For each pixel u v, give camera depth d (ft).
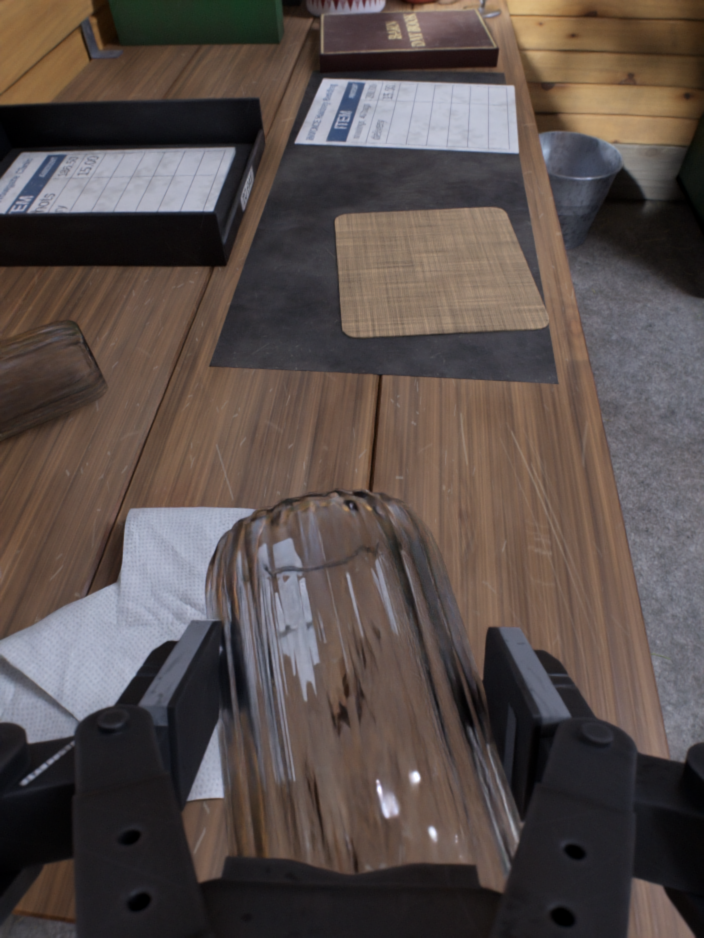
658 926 0.833
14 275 1.848
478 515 1.263
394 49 2.701
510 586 1.163
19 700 1.053
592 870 0.202
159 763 0.278
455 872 0.228
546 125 6.042
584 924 0.182
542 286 1.725
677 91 5.641
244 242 1.909
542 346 1.569
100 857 0.205
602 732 0.297
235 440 1.408
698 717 3.309
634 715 1.010
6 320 1.713
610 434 4.565
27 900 0.875
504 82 2.629
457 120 2.400
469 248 1.840
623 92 5.709
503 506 1.274
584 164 5.995
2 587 1.195
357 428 1.419
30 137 2.323
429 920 0.204
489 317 1.639
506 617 1.125
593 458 1.344
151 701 0.333
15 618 1.153
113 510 1.300
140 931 0.178
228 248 1.835
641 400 4.767
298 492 1.313
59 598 1.177
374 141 2.305
